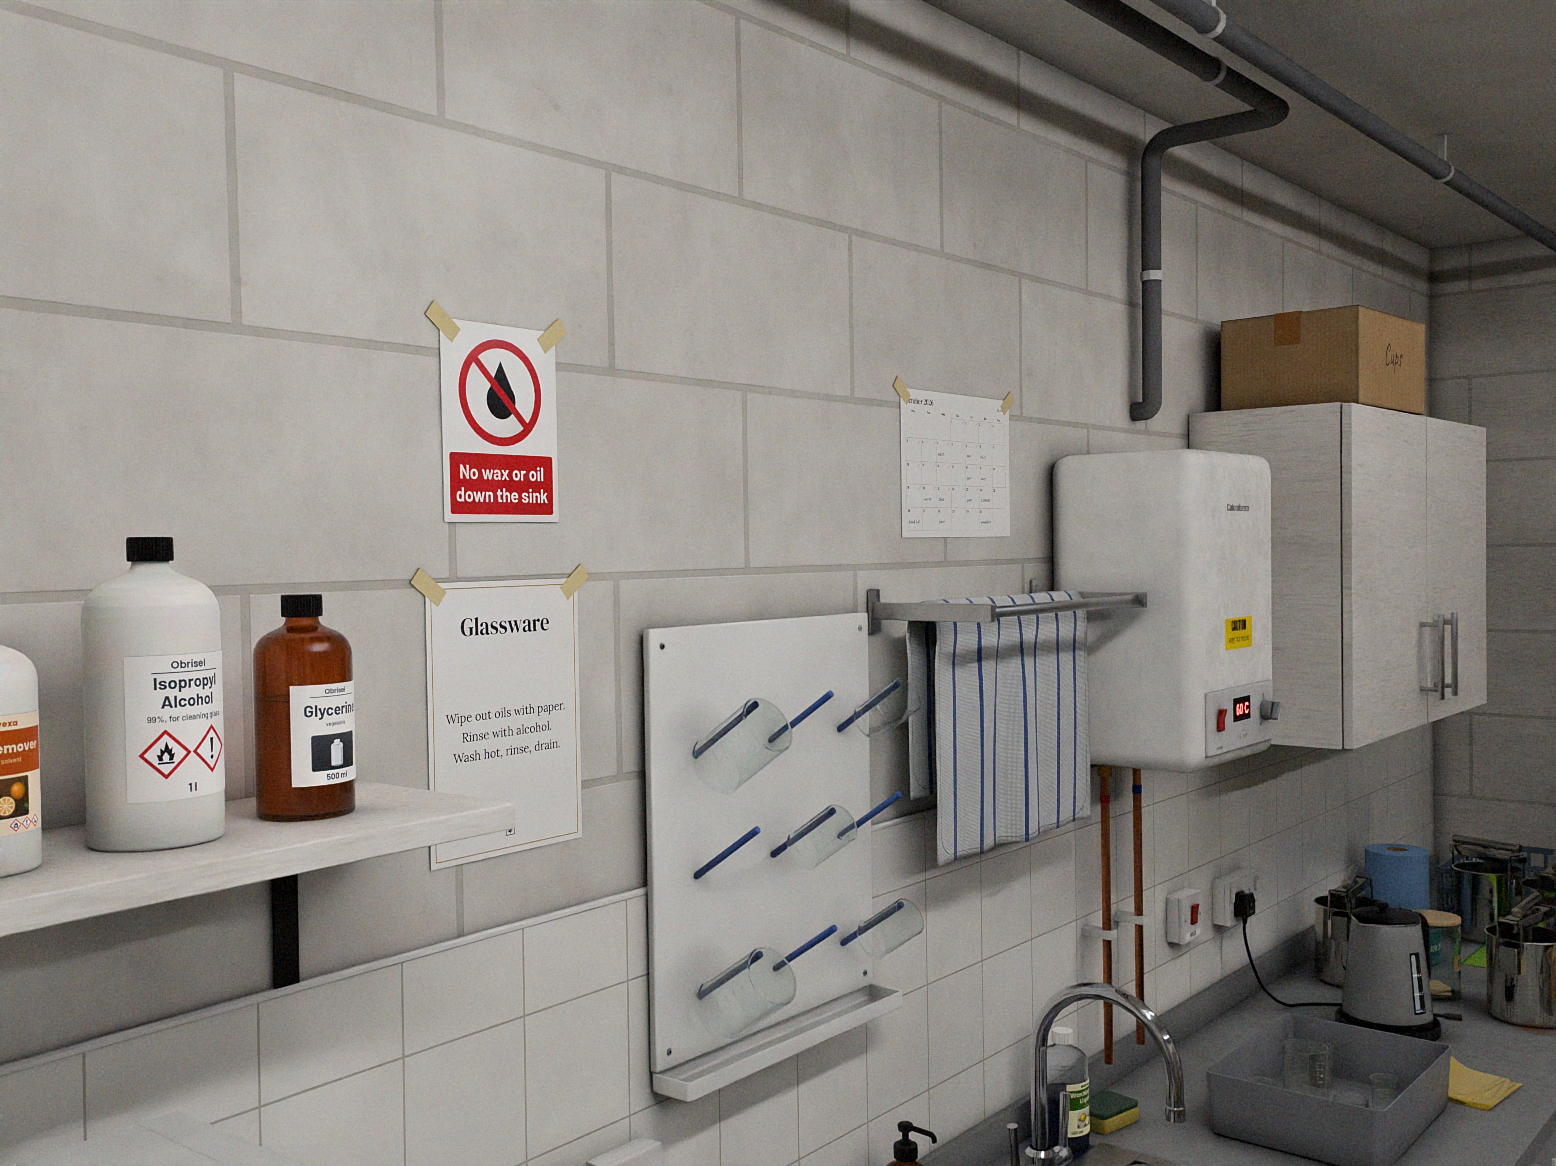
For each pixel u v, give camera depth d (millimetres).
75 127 1167
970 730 2016
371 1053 1374
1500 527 3906
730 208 1773
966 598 2043
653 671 1642
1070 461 2351
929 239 2109
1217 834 2900
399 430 1402
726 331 1768
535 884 1538
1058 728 2208
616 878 1629
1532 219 3347
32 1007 1144
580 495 1584
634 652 1649
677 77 1700
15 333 1131
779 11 1843
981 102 2216
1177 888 2756
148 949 1215
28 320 1139
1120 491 2292
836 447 1940
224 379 1264
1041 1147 2050
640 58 1653
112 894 964
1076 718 2260
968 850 2020
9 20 1129
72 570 1165
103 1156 1066
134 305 1203
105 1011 1188
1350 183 3222
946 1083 2141
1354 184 3232
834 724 1904
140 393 1207
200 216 1247
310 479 1328
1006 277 2277
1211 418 2770
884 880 2018
